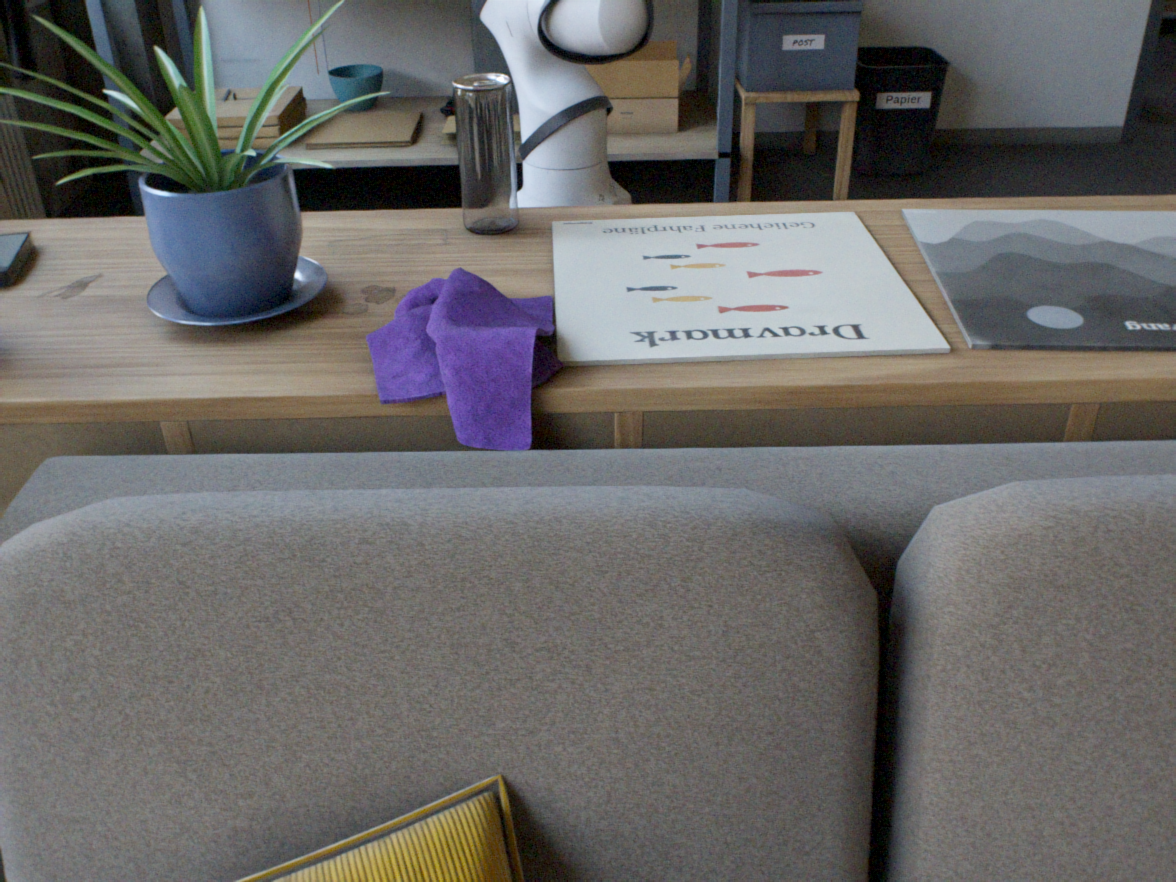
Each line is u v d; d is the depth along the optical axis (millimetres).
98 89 3648
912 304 957
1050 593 624
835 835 663
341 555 627
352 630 626
